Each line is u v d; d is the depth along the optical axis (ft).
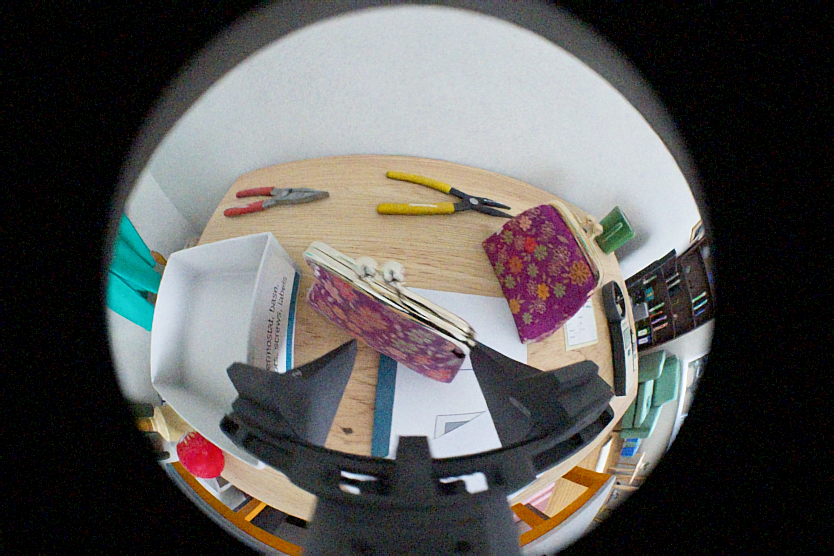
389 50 0.323
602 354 0.469
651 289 2.237
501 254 0.527
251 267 0.437
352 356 0.352
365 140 0.768
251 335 0.237
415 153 0.857
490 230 0.651
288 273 0.403
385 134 0.743
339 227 0.579
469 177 0.796
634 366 0.376
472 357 0.348
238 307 0.408
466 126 0.678
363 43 0.274
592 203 0.925
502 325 0.489
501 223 0.679
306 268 0.504
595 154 0.542
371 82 0.470
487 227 0.656
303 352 0.404
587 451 0.249
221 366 0.314
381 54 0.339
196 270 0.380
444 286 0.530
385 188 0.684
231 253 0.350
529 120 0.554
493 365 0.264
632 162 0.375
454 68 0.396
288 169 0.718
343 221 0.592
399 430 0.345
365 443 0.323
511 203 0.756
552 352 0.468
